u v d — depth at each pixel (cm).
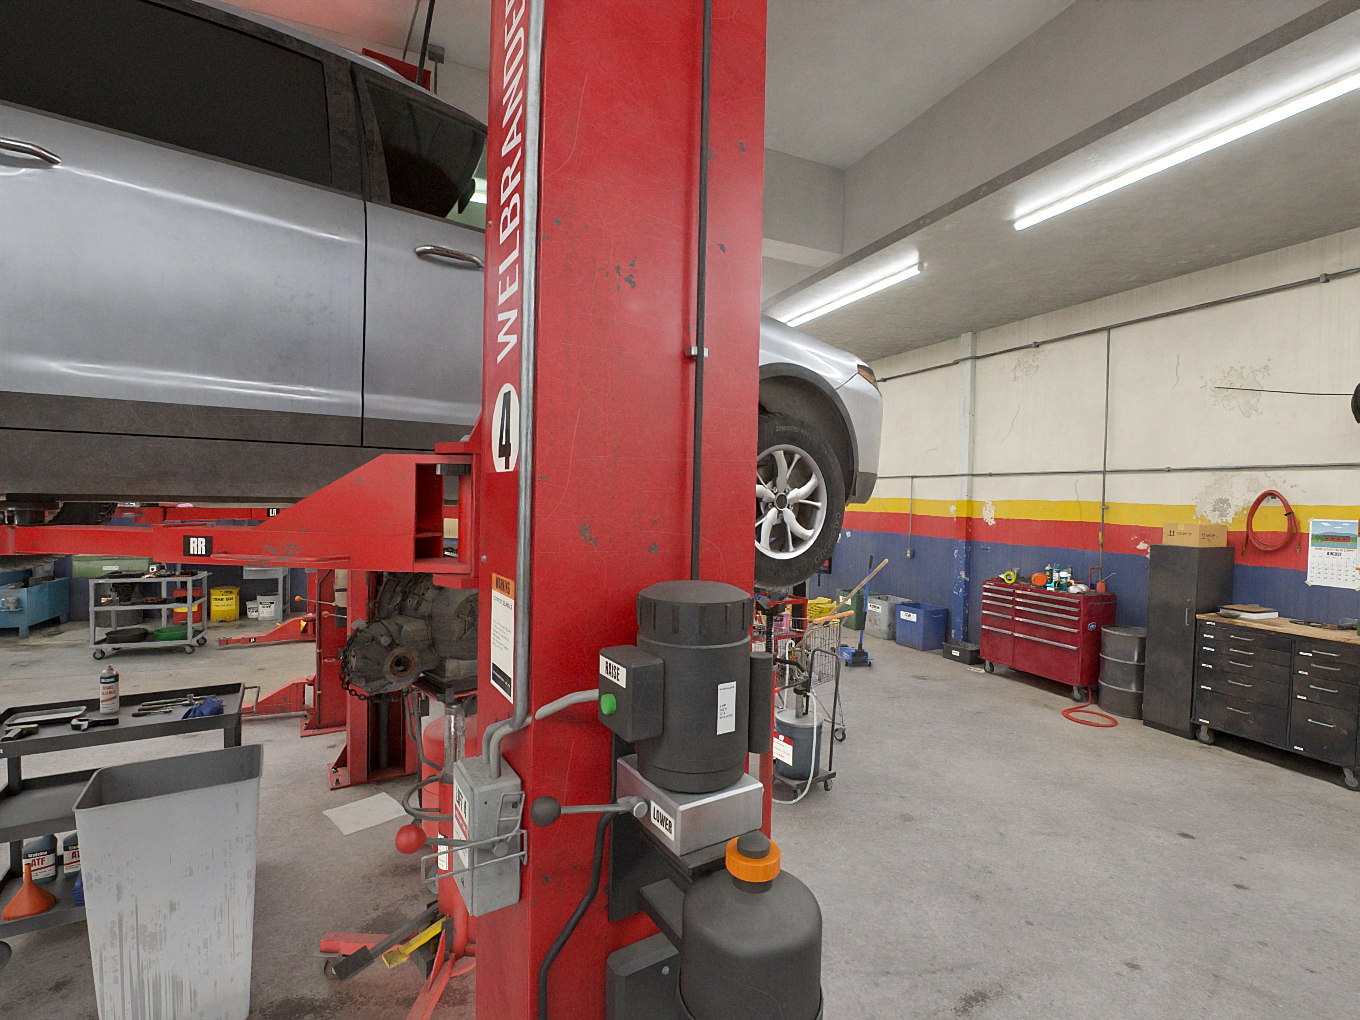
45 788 260.1
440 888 223.0
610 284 96.7
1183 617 489.1
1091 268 534.5
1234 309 506.8
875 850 325.3
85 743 232.4
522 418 90.4
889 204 500.2
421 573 214.8
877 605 833.9
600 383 96.3
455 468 122.6
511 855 91.6
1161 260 511.4
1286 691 427.2
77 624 792.1
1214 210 421.2
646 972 97.5
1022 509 688.7
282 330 151.2
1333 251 448.9
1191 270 530.6
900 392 866.3
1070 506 637.4
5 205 124.3
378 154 171.6
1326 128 323.8
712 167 106.2
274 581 900.8
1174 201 411.0
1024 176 387.3
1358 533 411.8
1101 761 442.5
